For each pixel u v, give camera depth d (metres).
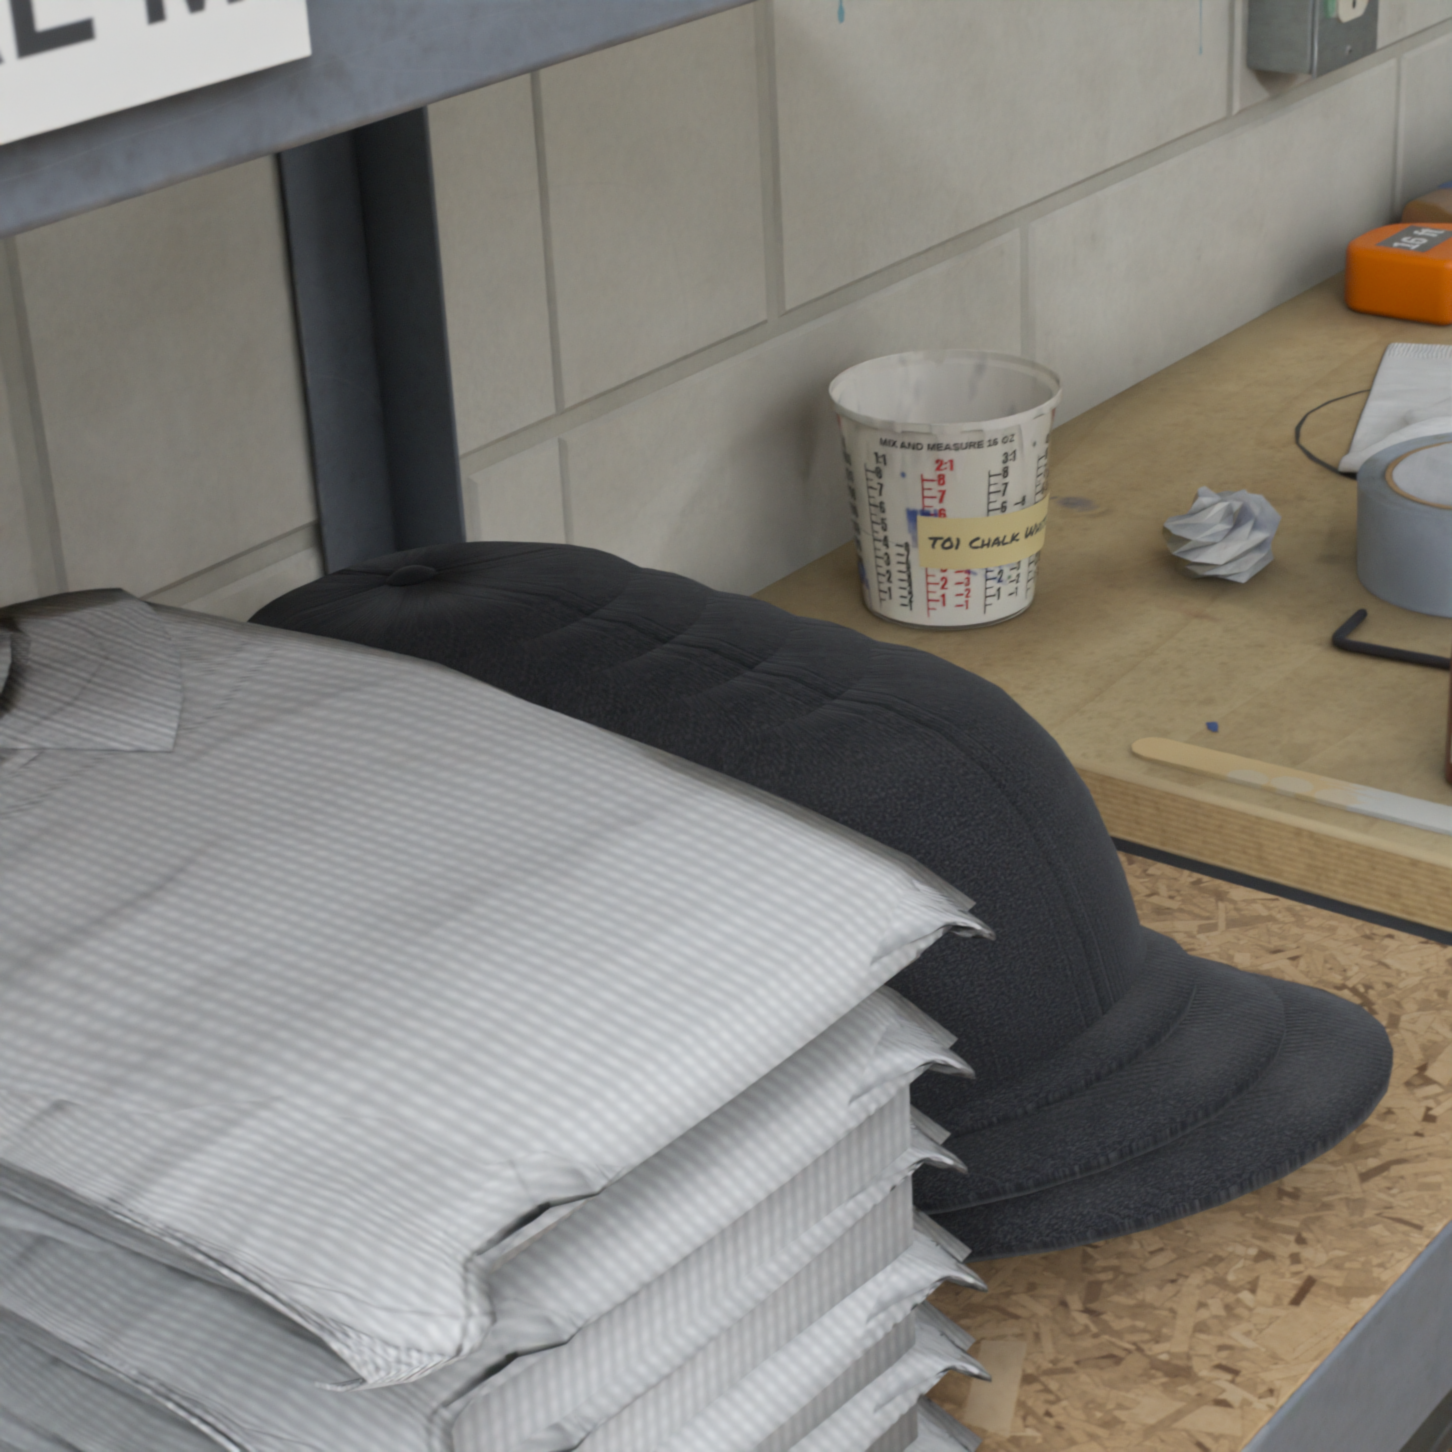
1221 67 1.554
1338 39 1.563
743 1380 0.604
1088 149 1.466
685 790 0.646
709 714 0.762
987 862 0.734
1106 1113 0.720
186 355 1.019
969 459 1.233
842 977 0.590
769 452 1.307
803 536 1.343
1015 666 1.237
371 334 1.084
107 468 1.002
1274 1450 0.698
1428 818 1.091
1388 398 1.510
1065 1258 0.756
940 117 1.355
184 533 1.038
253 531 1.064
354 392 1.084
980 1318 0.735
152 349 1.006
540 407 1.176
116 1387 0.548
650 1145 0.540
